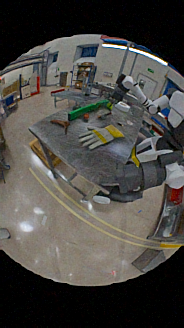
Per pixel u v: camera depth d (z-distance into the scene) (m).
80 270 0.354
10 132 1.385
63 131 0.434
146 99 0.399
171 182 0.162
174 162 0.164
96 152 0.391
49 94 3.009
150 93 2.330
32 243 0.494
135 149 0.578
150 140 0.502
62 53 1.963
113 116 0.626
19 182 0.920
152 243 0.604
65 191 1.013
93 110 0.626
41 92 3.342
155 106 0.391
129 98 0.998
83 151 0.382
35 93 3.024
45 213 0.807
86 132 0.433
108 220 0.884
